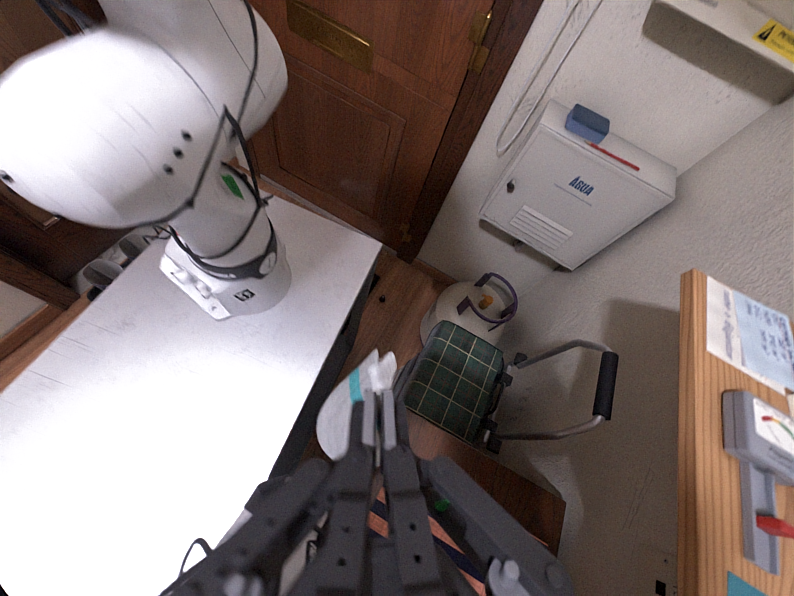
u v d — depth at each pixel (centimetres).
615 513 48.2
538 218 92.4
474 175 106.8
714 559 23.5
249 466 44.3
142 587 37.1
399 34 82.3
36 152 18.4
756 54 54.5
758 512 25.6
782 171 53.0
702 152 73.2
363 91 100.0
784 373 33.1
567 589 9.5
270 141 140.1
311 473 12.1
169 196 25.0
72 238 118.4
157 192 23.8
